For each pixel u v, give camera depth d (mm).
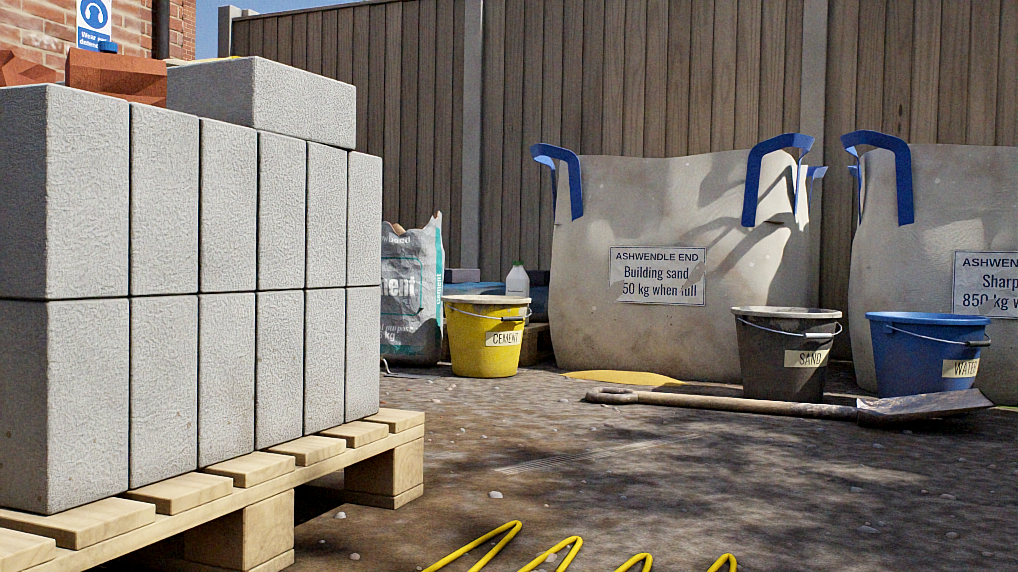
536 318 3419
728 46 3734
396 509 1329
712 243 2774
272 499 1043
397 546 1160
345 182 1270
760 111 3689
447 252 4339
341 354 1274
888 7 3470
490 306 2734
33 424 822
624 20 3925
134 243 904
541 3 4095
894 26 3460
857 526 1289
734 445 1840
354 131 1278
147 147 915
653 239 2862
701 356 2811
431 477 1525
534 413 2173
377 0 4470
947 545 1209
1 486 842
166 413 952
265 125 1111
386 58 4473
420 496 1403
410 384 2621
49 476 817
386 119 4481
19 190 820
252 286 1081
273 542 1047
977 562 1142
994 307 2438
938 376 2202
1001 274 2429
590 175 2992
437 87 4350
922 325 2194
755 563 1122
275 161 1116
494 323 2746
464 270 3800
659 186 2865
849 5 3527
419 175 4405
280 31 4757
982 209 2474
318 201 1207
